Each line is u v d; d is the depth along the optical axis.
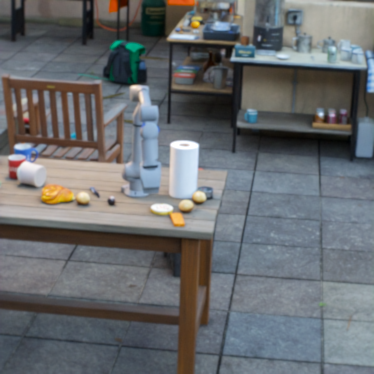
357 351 4.688
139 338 4.742
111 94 9.305
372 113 8.033
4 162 4.758
